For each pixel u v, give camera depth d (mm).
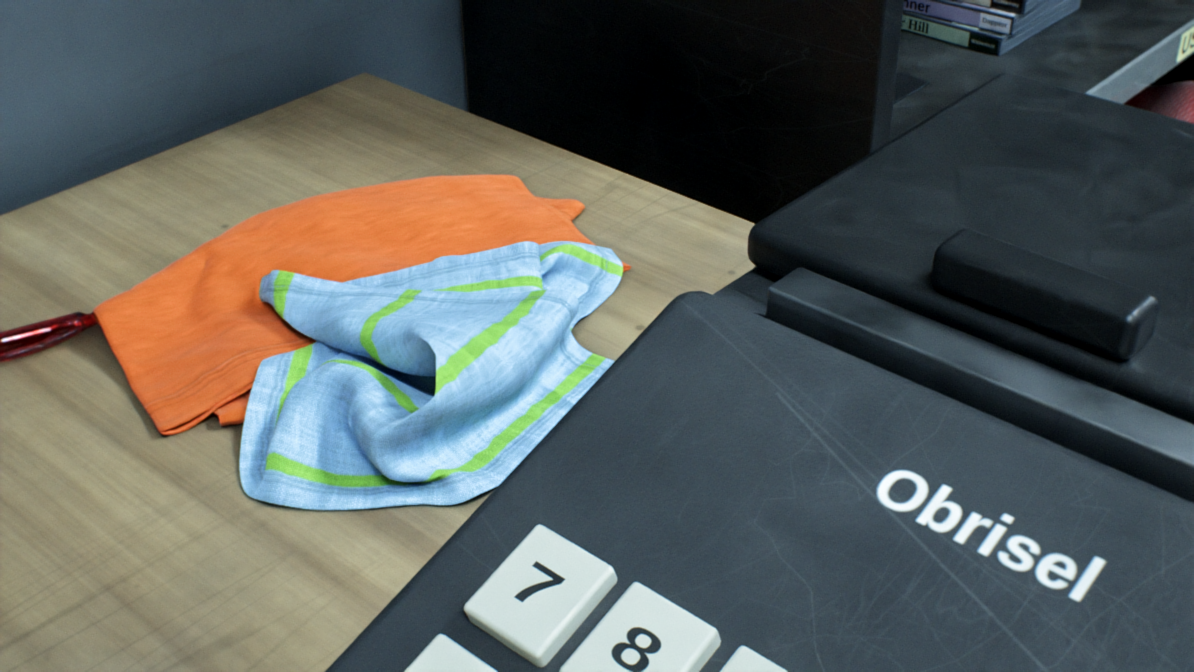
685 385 315
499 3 994
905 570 272
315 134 876
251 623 527
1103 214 352
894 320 316
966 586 267
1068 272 306
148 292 692
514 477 309
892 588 270
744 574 279
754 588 276
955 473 284
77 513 580
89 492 591
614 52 939
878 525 280
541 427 622
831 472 291
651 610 273
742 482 294
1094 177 368
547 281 714
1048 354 306
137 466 605
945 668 257
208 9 871
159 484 595
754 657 262
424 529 569
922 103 1048
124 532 570
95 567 553
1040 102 407
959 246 315
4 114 796
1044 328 306
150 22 844
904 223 349
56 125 822
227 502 585
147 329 679
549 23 969
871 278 330
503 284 678
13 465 607
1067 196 360
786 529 284
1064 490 276
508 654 279
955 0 1140
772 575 278
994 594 264
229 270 711
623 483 301
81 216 792
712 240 761
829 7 810
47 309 711
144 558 557
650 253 750
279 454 590
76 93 825
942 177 369
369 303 661
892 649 261
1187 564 260
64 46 808
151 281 698
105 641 520
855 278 333
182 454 612
